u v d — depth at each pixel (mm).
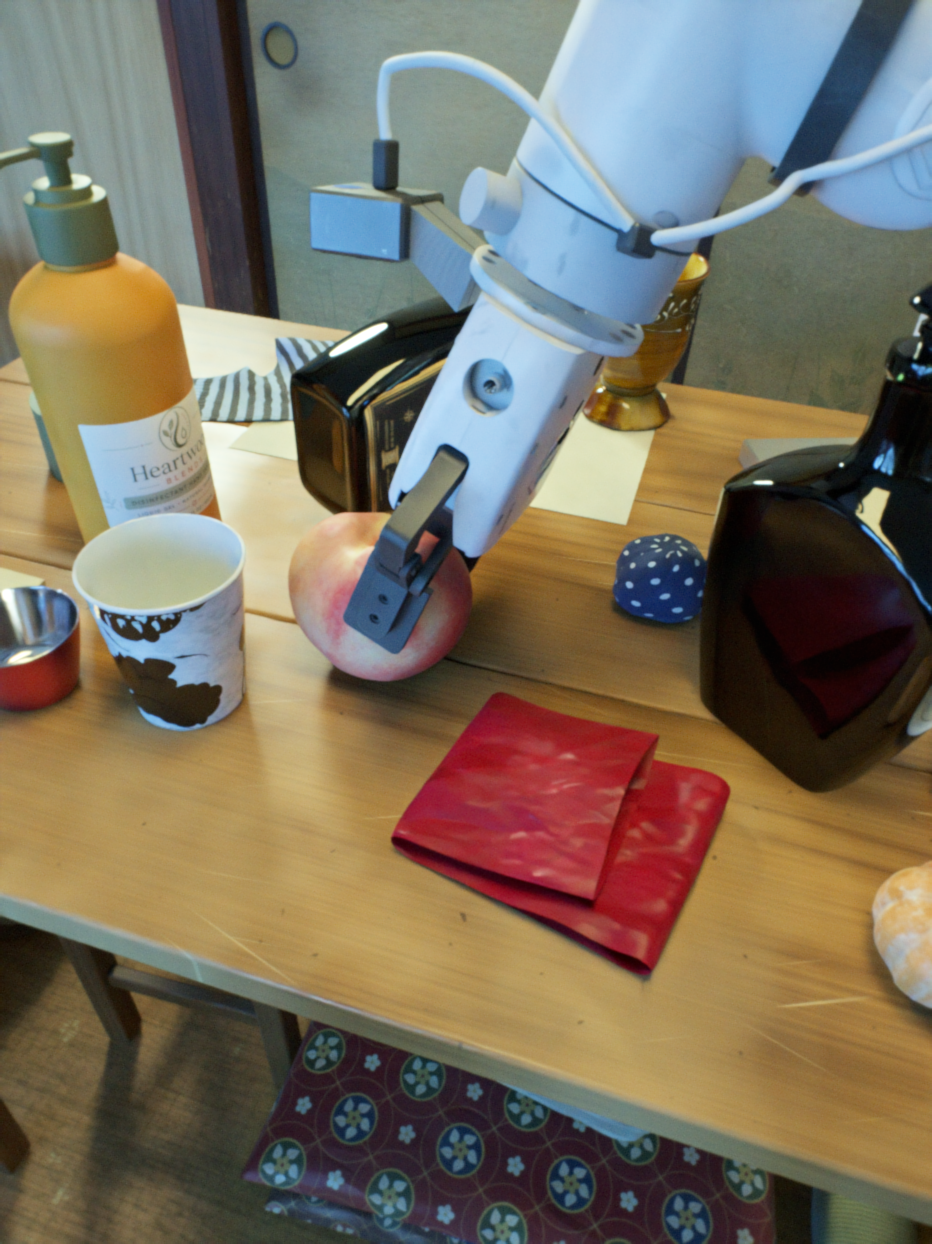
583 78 284
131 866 376
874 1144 303
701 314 1496
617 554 565
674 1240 738
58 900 363
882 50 261
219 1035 1017
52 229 398
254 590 523
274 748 430
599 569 552
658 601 496
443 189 1528
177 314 448
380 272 1655
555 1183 764
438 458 345
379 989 339
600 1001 339
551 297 341
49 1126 939
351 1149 780
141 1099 962
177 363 451
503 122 1435
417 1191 762
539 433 335
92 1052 998
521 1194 759
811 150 283
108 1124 942
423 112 1461
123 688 457
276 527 574
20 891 365
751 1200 766
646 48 270
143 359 431
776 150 293
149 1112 952
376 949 352
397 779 418
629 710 458
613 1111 320
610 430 691
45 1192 892
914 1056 327
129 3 1452
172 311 440
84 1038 1010
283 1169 775
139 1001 1045
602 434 685
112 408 436
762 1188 774
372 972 344
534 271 313
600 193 289
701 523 596
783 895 377
